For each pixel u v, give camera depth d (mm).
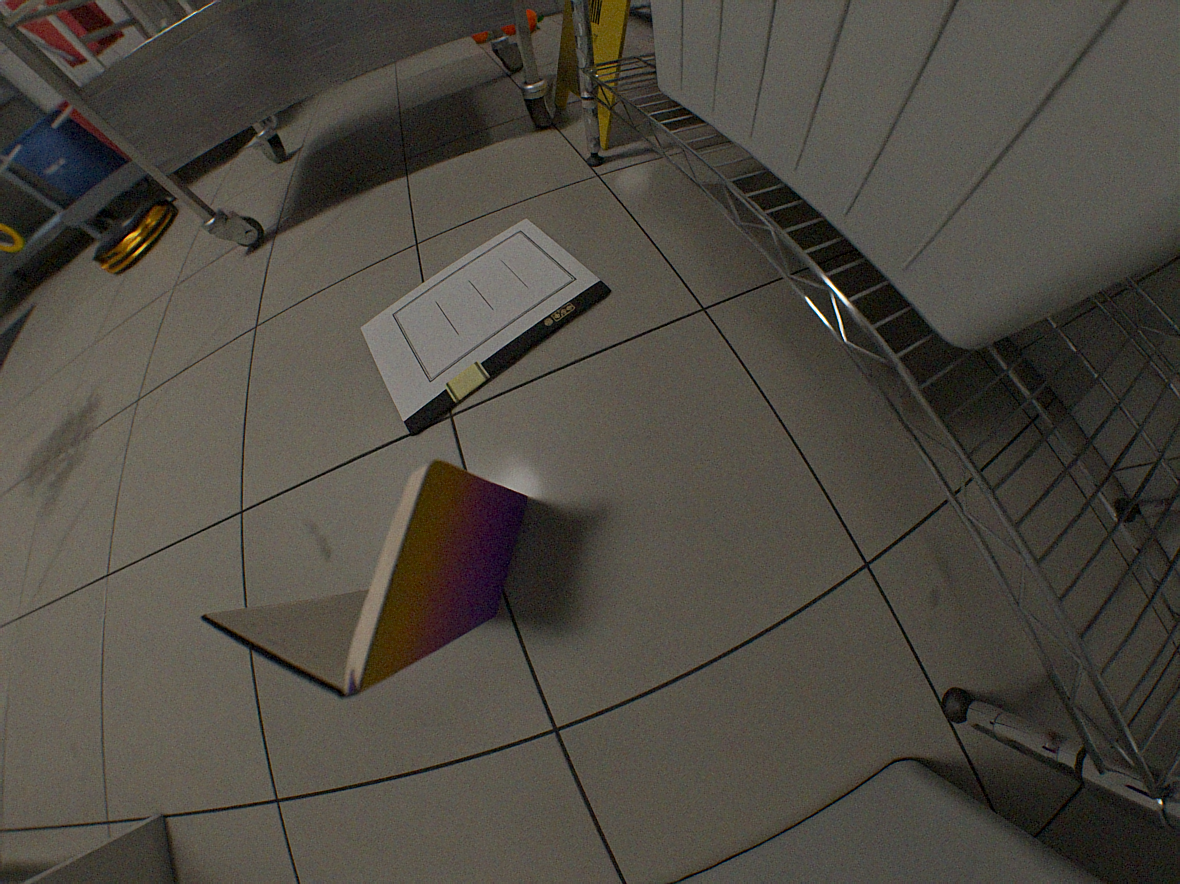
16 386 520
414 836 196
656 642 262
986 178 118
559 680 254
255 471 355
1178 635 176
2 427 459
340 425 372
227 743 223
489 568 250
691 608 271
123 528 330
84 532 329
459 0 376
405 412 363
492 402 369
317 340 434
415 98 794
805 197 241
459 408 369
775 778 204
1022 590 134
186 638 269
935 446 306
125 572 302
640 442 338
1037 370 324
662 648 259
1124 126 64
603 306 411
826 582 268
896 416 196
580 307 403
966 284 152
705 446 331
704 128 582
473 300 423
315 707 244
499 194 530
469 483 201
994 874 88
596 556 297
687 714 235
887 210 180
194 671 253
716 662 251
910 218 168
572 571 293
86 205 656
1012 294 130
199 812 191
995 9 80
